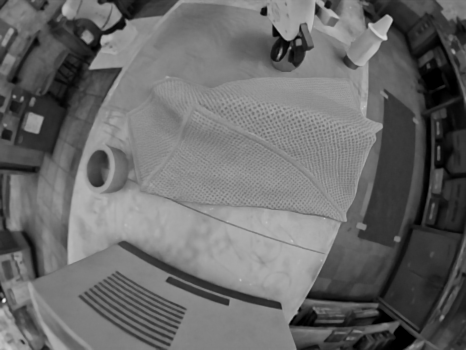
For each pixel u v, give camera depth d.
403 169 1.234
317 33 0.332
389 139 1.249
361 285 1.177
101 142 0.317
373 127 0.236
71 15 0.194
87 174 0.266
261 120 0.224
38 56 0.611
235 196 0.293
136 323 0.131
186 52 0.327
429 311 0.486
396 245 1.195
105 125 0.319
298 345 0.677
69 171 1.237
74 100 1.283
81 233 0.305
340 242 1.204
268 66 0.324
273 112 0.214
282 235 0.306
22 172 0.962
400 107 1.270
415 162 1.241
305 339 0.680
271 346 0.164
